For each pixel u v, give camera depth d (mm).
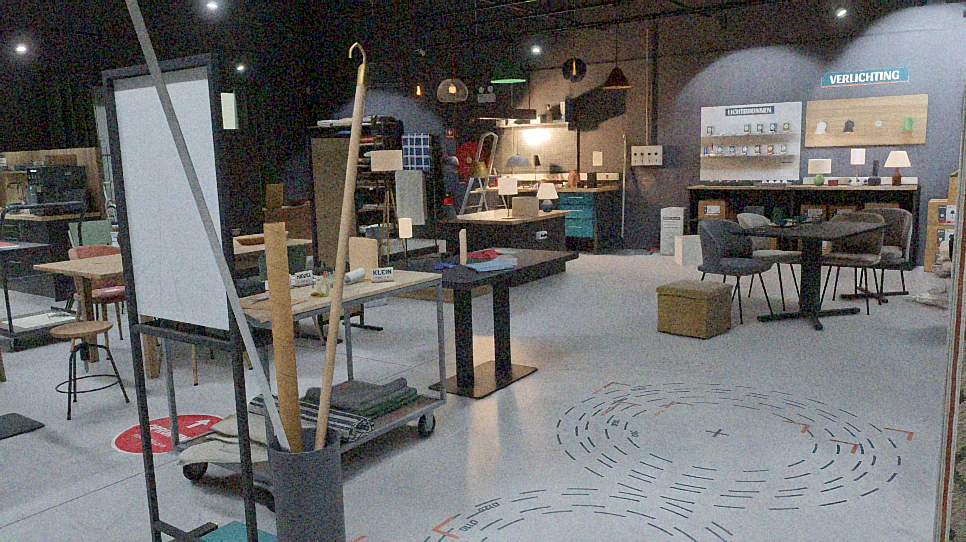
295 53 13490
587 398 4340
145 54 1710
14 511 3146
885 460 3378
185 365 5305
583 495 3130
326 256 5877
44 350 5859
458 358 4544
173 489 3309
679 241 9055
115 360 5497
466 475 3358
